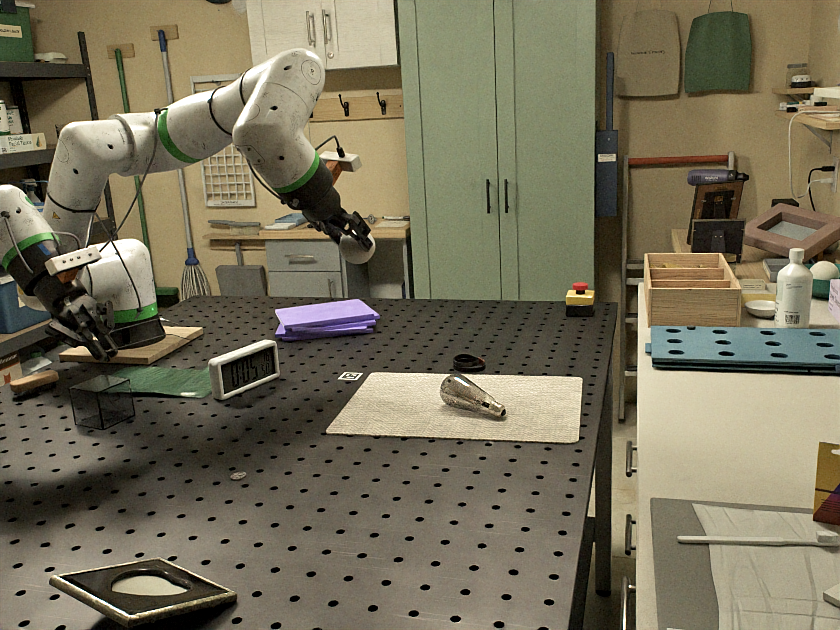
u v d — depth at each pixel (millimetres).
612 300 3686
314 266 3653
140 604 894
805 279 1749
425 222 3361
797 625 829
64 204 1623
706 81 3286
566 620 909
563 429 1399
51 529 1171
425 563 1032
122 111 4050
